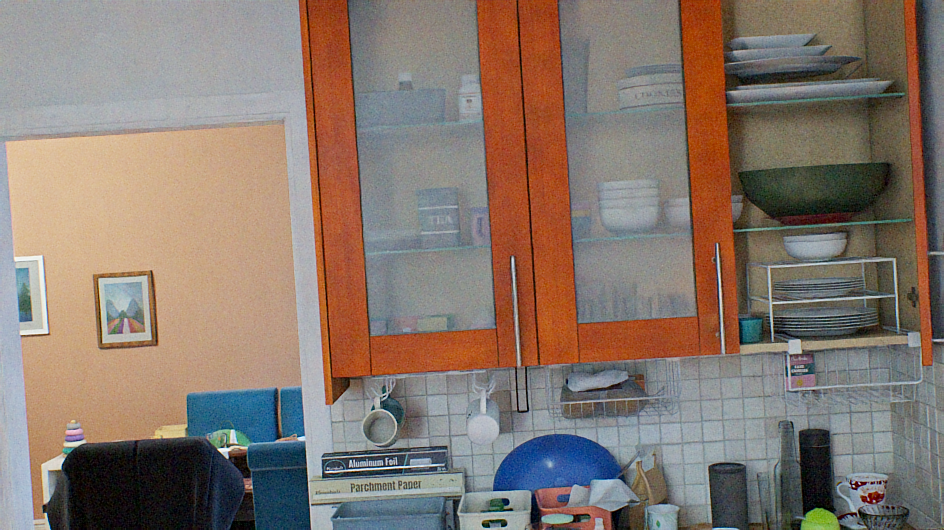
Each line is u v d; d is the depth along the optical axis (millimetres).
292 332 6195
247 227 6183
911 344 2744
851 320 2834
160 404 6217
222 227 6186
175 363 6210
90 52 3068
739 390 3057
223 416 5873
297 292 3068
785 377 2968
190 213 6186
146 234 6193
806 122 3031
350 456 2996
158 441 4411
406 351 2746
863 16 3021
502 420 3070
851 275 3040
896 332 2826
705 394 3059
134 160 6183
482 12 2720
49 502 4453
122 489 4379
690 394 3060
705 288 2730
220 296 6196
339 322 2746
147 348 6210
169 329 6205
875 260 2781
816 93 2781
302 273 3061
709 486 2877
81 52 3069
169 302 6201
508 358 2742
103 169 6187
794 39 2841
